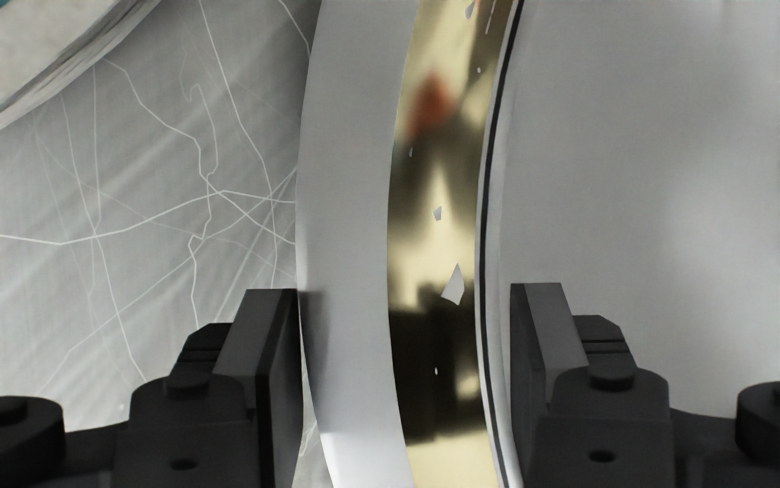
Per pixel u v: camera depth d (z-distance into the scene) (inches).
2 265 9.40
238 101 9.47
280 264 9.68
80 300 9.51
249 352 6.28
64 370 9.57
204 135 9.47
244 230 9.61
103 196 9.43
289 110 9.53
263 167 9.56
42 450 5.36
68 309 9.51
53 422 5.42
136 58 9.33
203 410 5.50
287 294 7.14
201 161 9.49
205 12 9.35
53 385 9.57
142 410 5.52
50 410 5.55
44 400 5.66
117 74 9.33
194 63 9.39
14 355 9.50
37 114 9.29
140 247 9.52
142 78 9.36
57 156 9.35
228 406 5.53
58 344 9.53
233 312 9.68
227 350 6.31
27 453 5.27
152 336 9.62
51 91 7.69
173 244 9.55
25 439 5.26
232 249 9.61
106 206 9.44
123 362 9.62
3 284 9.42
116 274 9.52
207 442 4.69
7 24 6.20
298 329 7.40
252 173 9.56
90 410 9.63
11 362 9.51
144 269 9.55
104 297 9.53
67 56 6.23
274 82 9.49
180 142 9.45
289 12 9.43
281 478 6.40
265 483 6.13
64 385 9.58
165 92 9.39
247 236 9.62
